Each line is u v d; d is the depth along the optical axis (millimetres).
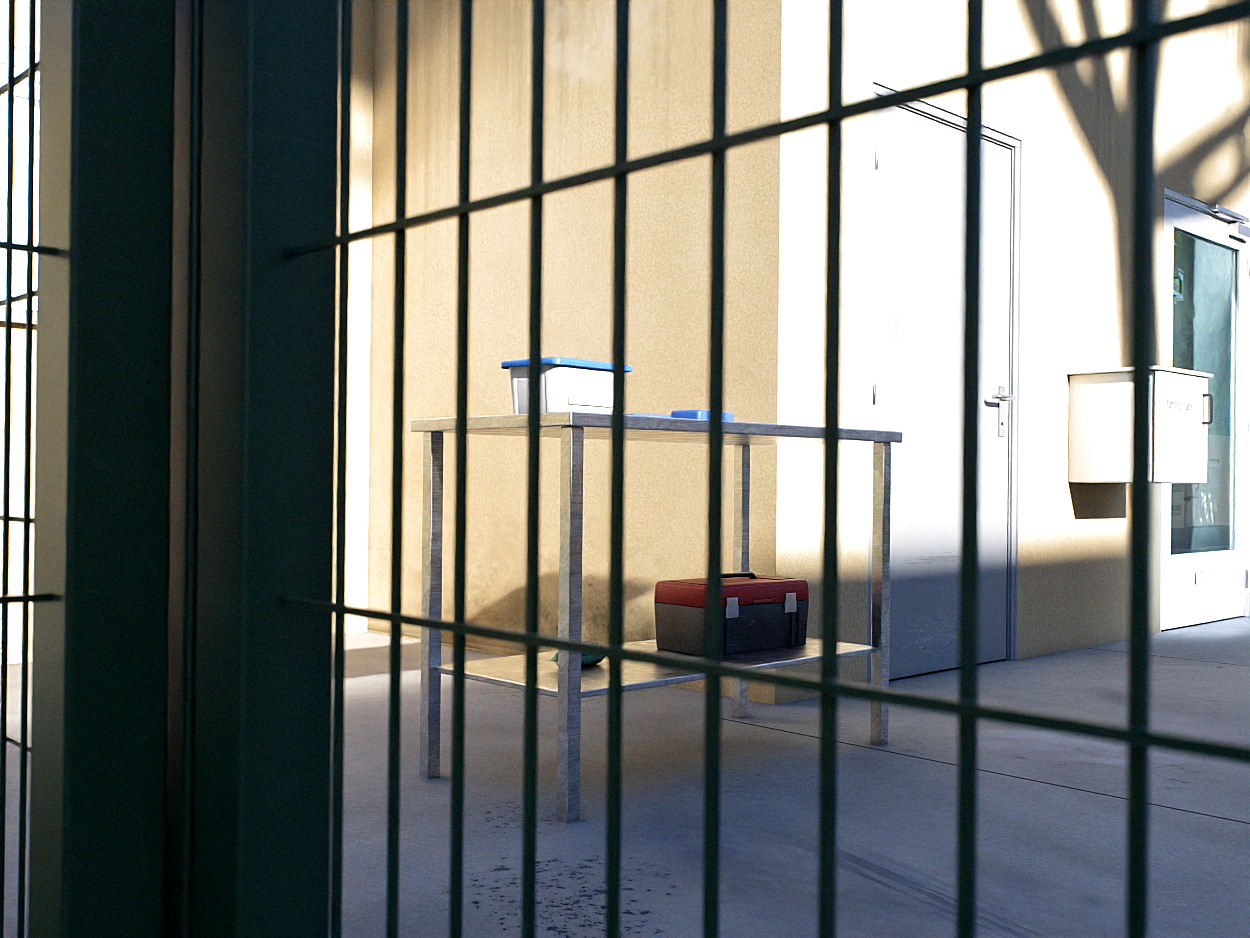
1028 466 5023
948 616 4651
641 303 4362
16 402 4596
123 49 715
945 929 1959
